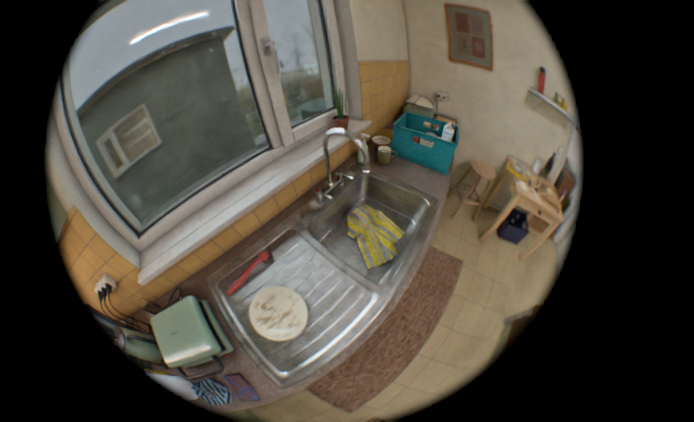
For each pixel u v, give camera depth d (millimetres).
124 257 218
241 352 219
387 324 704
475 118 1030
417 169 787
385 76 1004
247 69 513
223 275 468
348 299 376
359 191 881
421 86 1351
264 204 638
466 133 1183
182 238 414
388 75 1034
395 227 711
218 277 459
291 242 587
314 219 661
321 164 815
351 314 332
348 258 640
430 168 764
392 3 789
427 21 866
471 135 1142
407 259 433
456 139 631
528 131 516
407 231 677
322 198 710
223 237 536
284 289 418
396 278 390
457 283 742
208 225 462
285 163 701
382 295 357
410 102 1207
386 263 578
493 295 416
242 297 403
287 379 148
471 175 1299
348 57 773
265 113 618
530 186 453
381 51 881
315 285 434
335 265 483
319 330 302
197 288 406
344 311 345
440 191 628
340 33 705
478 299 498
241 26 398
